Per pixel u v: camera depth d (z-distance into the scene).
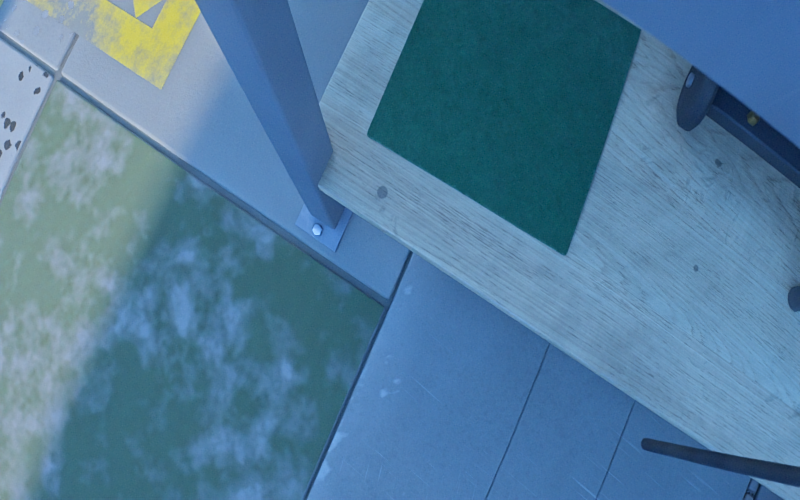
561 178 0.702
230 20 0.375
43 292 0.888
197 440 0.862
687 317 0.684
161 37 0.936
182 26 0.937
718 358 0.678
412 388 0.872
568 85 0.715
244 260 0.893
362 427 0.866
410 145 0.706
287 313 0.884
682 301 0.686
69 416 0.865
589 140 0.707
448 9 0.726
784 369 0.676
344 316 0.883
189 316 0.884
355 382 0.879
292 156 0.622
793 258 0.692
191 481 0.855
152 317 0.883
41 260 0.894
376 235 0.898
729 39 0.156
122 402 0.868
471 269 0.692
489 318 0.883
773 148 0.652
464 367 0.875
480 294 0.693
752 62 0.157
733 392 0.673
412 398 0.870
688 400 0.673
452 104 0.712
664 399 0.673
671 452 0.339
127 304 0.886
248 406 0.868
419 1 0.730
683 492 0.851
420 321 0.883
